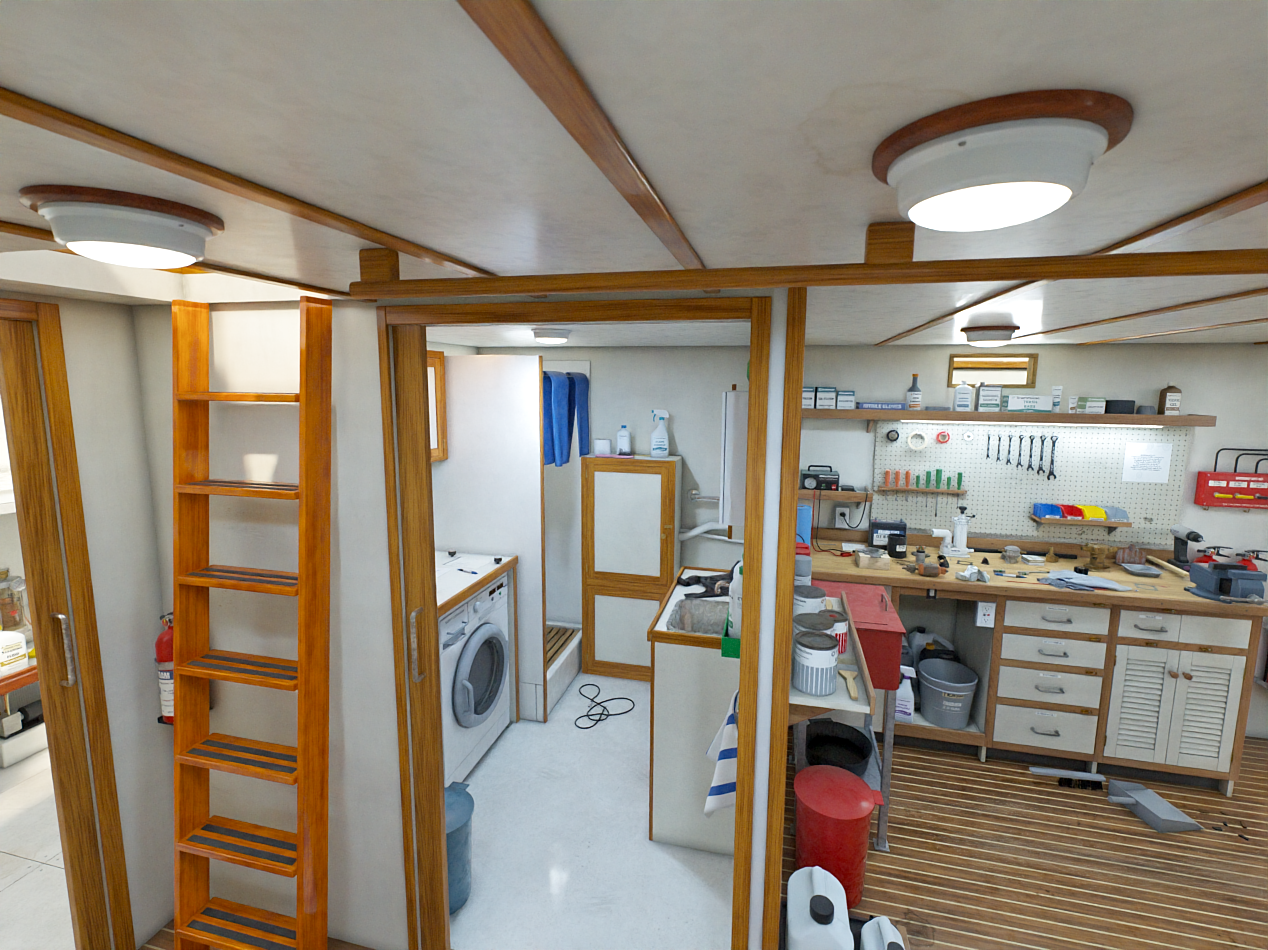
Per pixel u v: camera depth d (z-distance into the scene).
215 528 1.772
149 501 1.811
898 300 1.492
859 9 0.334
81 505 1.624
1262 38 0.359
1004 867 2.169
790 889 1.732
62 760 1.627
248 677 1.544
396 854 1.767
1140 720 2.586
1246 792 2.582
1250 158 0.547
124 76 0.416
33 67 0.405
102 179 0.632
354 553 1.665
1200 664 2.496
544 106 0.455
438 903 1.774
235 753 1.619
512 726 3.026
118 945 1.762
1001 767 2.736
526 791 2.548
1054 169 0.454
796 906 1.669
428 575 1.635
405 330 1.555
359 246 0.940
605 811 2.434
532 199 0.689
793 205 0.703
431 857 1.758
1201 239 0.848
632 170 0.564
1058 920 1.956
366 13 0.342
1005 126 0.444
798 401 1.315
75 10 0.341
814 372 3.270
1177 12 0.334
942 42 0.366
